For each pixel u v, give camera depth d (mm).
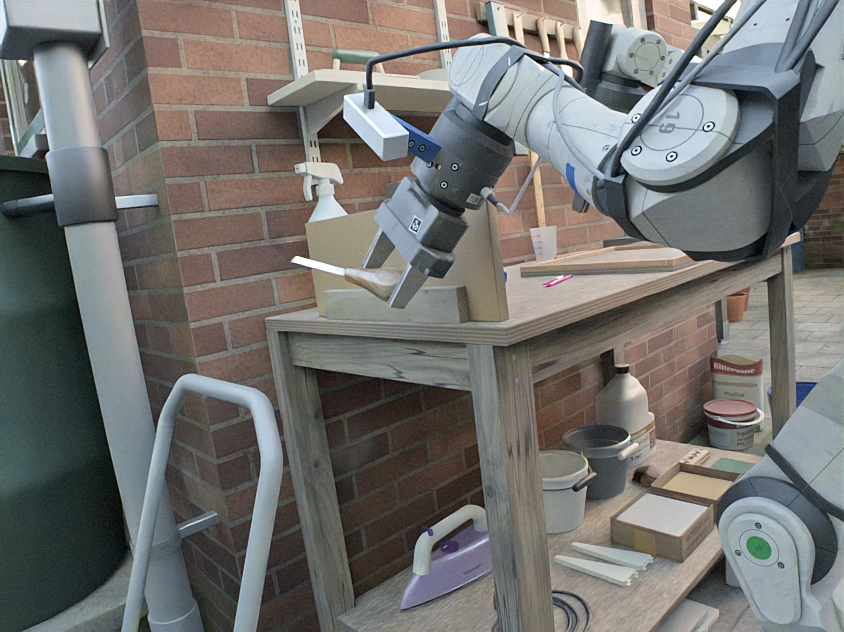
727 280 1209
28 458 1062
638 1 2121
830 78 336
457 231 634
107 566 1241
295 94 1043
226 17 1049
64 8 860
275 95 1070
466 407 1491
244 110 1080
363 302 888
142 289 1188
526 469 753
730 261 428
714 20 321
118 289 965
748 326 4252
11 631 1071
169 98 987
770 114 325
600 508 1487
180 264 1010
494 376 711
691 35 2363
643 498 1389
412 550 1380
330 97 1087
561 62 535
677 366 2293
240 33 1069
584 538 1358
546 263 1280
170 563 1024
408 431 1364
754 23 364
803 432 667
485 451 746
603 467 1507
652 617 1052
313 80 976
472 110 536
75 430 1155
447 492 1453
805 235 6629
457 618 1135
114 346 959
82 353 1202
